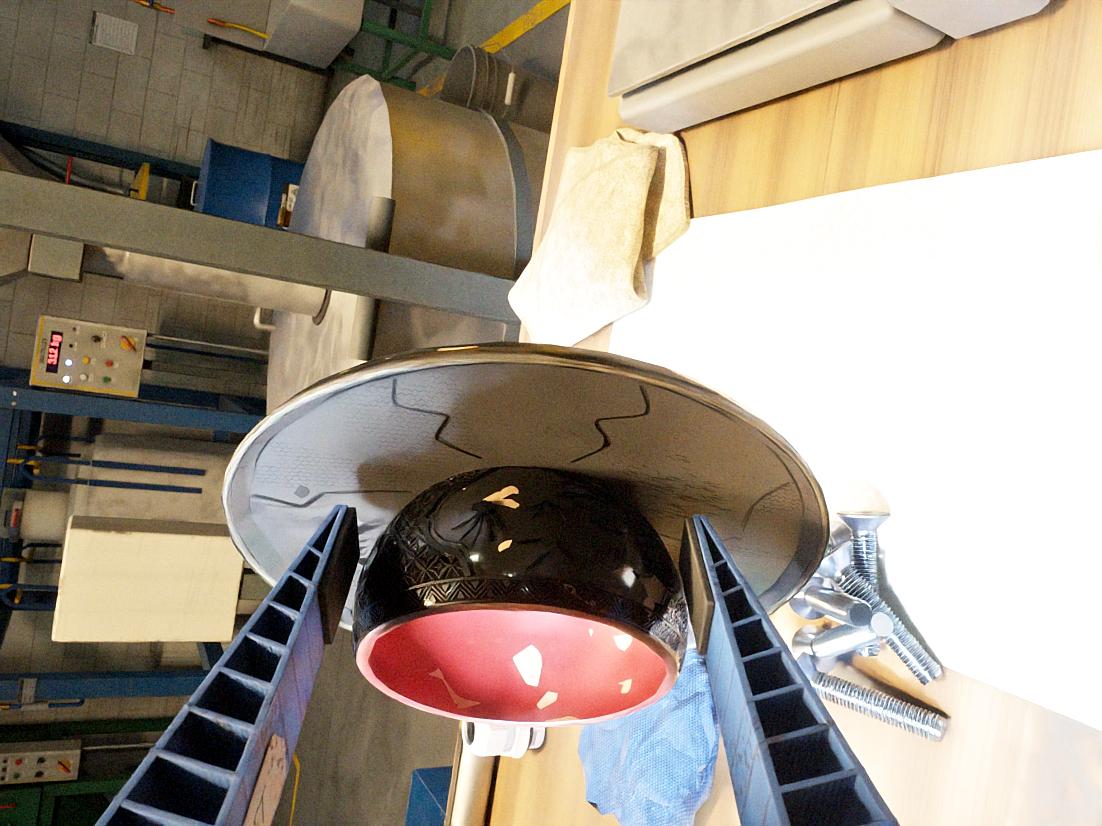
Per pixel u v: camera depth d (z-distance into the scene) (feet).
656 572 0.661
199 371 14.292
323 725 14.006
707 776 1.531
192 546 4.987
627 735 1.560
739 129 1.741
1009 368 1.142
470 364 0.588
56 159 18.257
